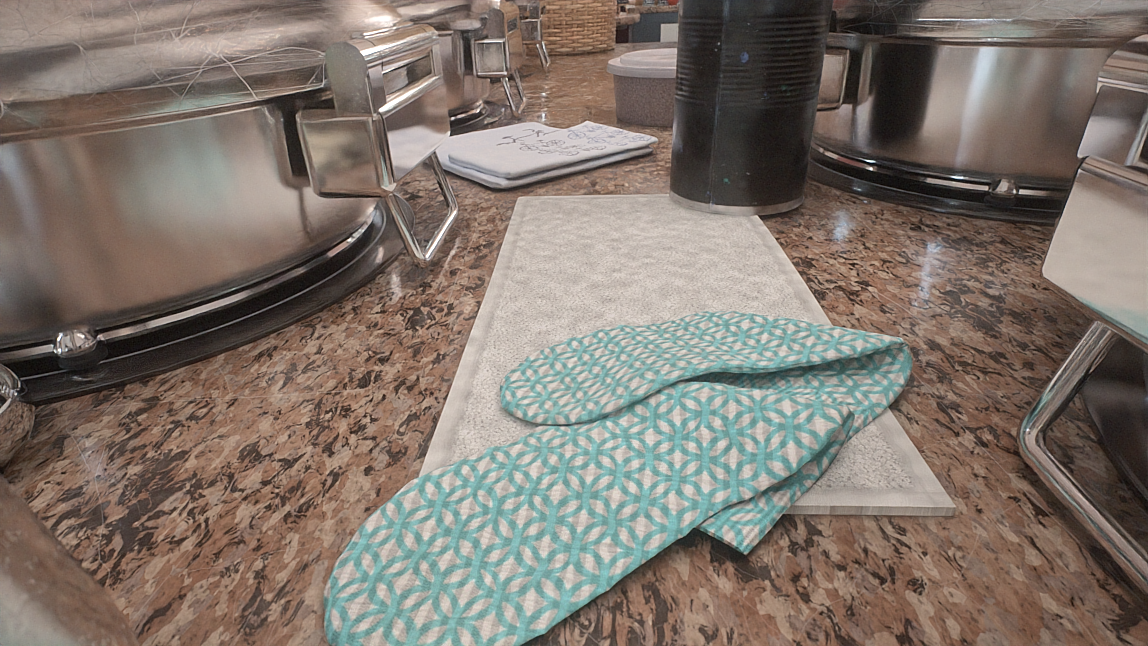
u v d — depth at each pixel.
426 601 0.171
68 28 0.223
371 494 0.215
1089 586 0.172
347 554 0.187
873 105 0.468
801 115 0.415
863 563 0.182
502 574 0.178
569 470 0.206
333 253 0.380
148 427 0.254
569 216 0.453
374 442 0.239
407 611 0.169
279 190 0.321
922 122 0.442
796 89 0.403
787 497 0.196
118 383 0.281
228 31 0.257
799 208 0.460
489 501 0.199
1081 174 0.186
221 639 0.168
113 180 0.265
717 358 0.243
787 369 0.258
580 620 0.169
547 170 0.545
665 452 0.209
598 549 0.181
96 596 0.094
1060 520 0.193
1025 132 0.406
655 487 0.197
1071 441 0.225
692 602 0.172
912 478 0.206
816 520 0.197
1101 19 0.342
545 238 0.415
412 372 0.282
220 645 0.167
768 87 0.399
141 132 0.265
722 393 0.222
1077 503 0.185
